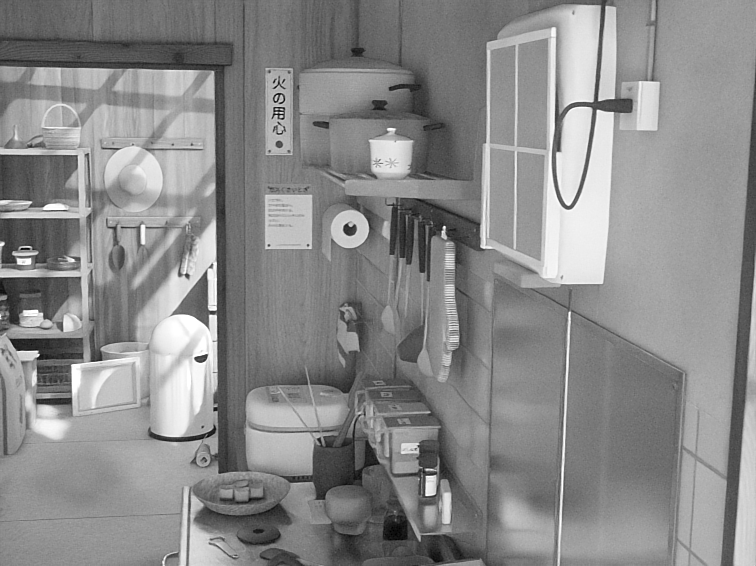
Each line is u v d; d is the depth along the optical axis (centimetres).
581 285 140.7
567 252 131.3
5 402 536.3
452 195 184.0
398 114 207.6
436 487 207.8
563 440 138.8
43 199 649.5
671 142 113.2
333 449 262.8
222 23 330.9
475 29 193.7
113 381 623.4
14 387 539.6
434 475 206.6
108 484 502.2
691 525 109.5
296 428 285.7
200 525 245.4
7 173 643.8
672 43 112.7
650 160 118.5
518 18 150.5
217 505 248.0
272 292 346.7
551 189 130.8
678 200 111.7
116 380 624.3
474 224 190.3
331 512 236.6
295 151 340.7
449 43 214.1
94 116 646.4
